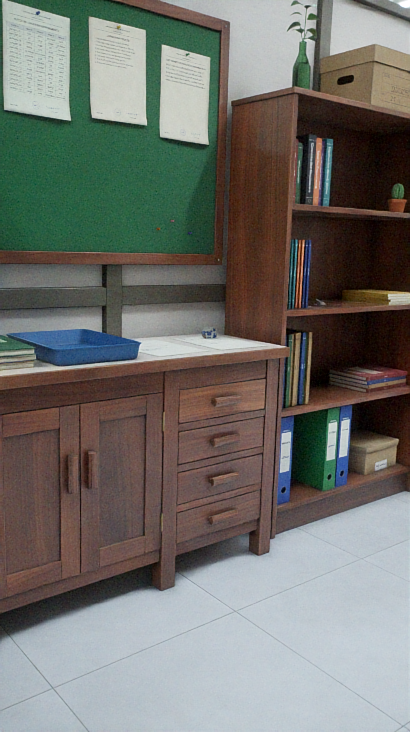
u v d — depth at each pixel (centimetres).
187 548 217.9
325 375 303.7
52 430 179.8
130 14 215.0
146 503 203.1
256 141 238.2
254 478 230.6
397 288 300.4
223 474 221.1
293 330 258.7
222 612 201.5
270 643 186.6
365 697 165.6
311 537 255.3
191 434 209.5
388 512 281.9
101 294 227.0
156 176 231.0
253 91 256.3
